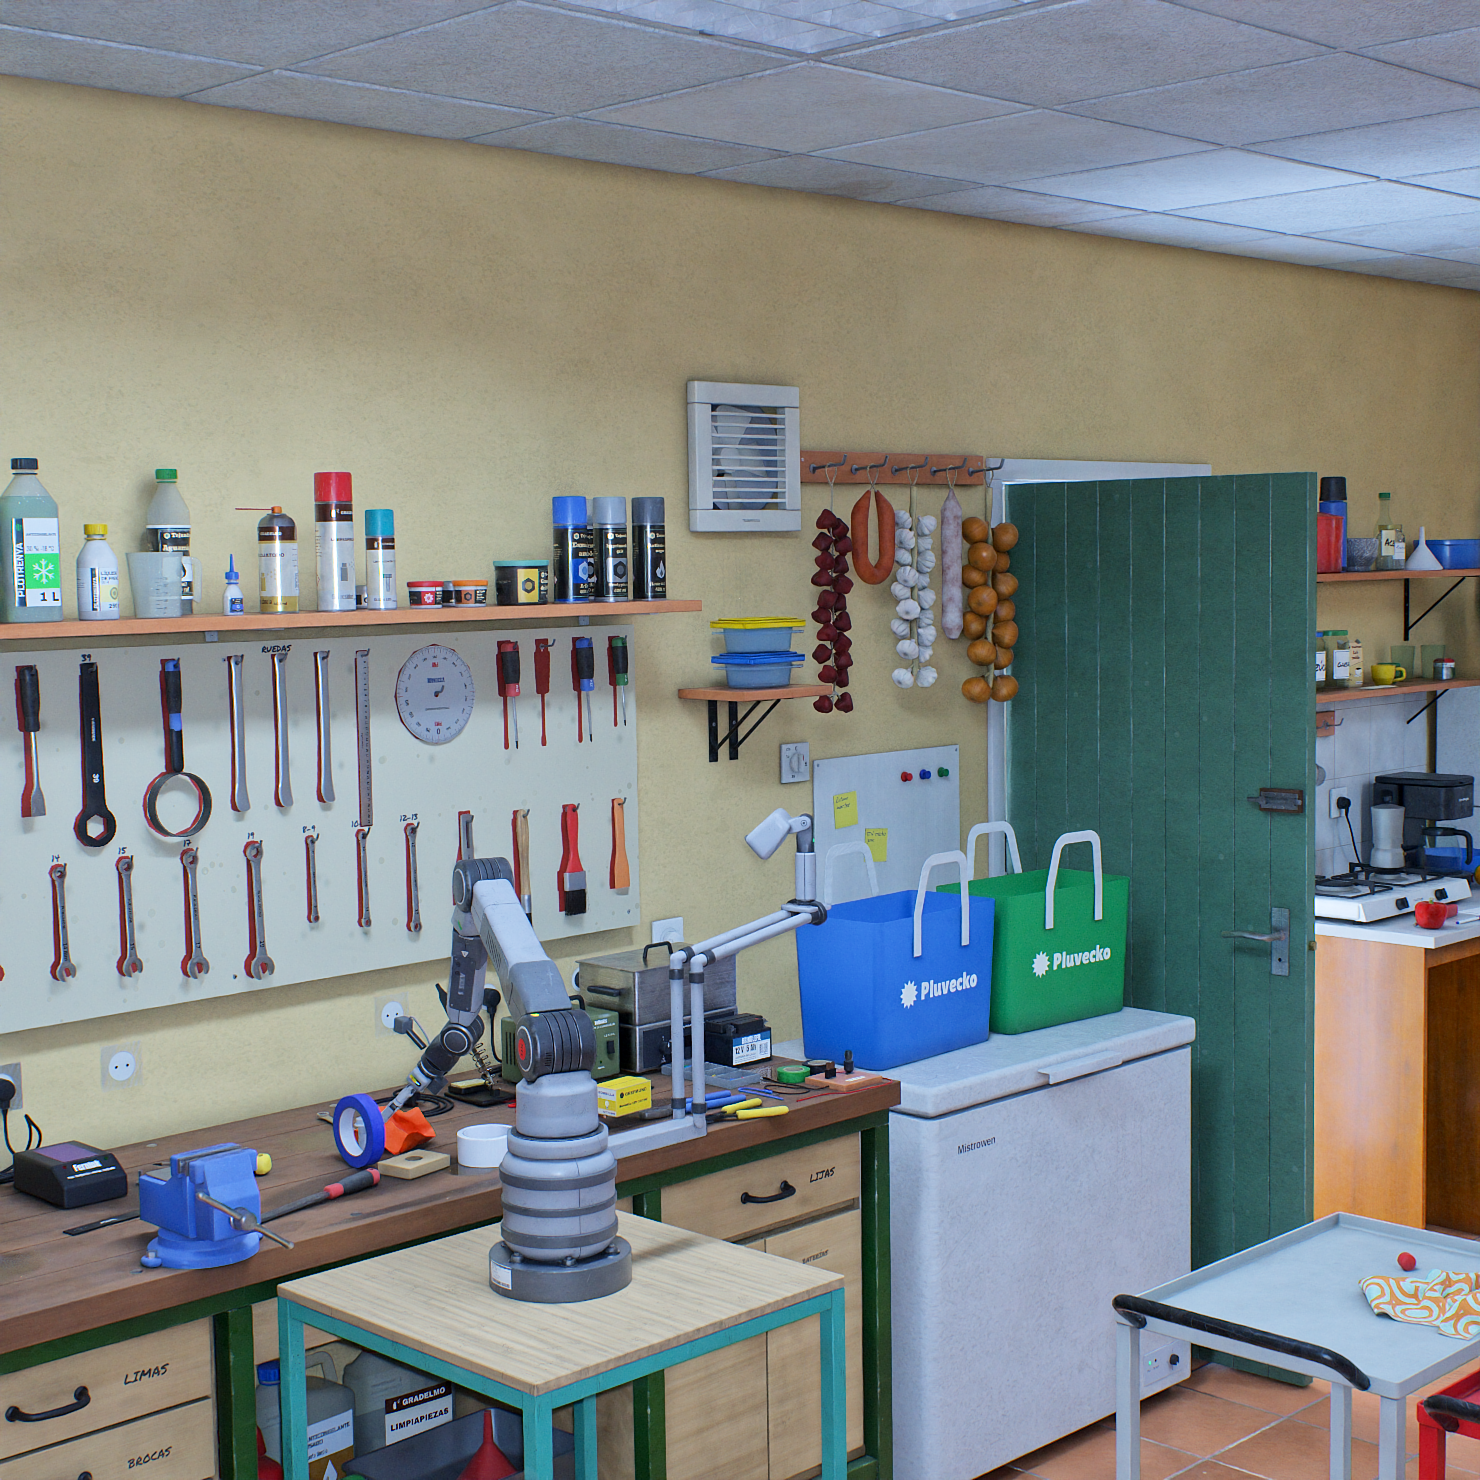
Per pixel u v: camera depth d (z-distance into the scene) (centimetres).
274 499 398.9
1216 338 603.6
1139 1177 483.7
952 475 526.5
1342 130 426.8
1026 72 369.1
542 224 438.8
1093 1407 475.8
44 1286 307.6
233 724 390.4
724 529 473.3
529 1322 306.2
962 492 532.1
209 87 373.6
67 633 345.9
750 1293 316.8
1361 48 357.3
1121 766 524.9
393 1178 358.2
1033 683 540.4
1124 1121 478.9
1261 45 351.9
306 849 402.2
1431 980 619.3
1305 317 634.2
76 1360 307.9
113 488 376.7
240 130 390.6
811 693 469.7
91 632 348.7
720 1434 397.2
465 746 426.3
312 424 403.8
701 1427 393.8
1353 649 643.6
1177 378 591.7
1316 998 599.7
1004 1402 454.1
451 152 422.6
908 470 507.0
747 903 487.7
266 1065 403.3
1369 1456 466.9
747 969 488.6
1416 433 680.9
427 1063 361.5
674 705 469.7
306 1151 375.7
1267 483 493.8
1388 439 669.5
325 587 385.5
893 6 326.3
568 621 448.2
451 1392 410.9
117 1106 382.7
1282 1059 501.4
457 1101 408.6
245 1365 324.3
